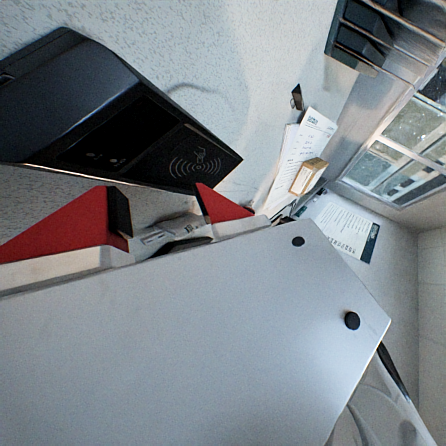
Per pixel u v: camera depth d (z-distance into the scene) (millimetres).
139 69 72
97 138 64
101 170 72
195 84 93
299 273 54
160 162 97
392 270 1710
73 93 54
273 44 114
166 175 107
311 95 203
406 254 1954
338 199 2200
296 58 141
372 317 54
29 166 56
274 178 300
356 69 170
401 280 1665
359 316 53
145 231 140
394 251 1914
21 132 51
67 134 57
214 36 85
